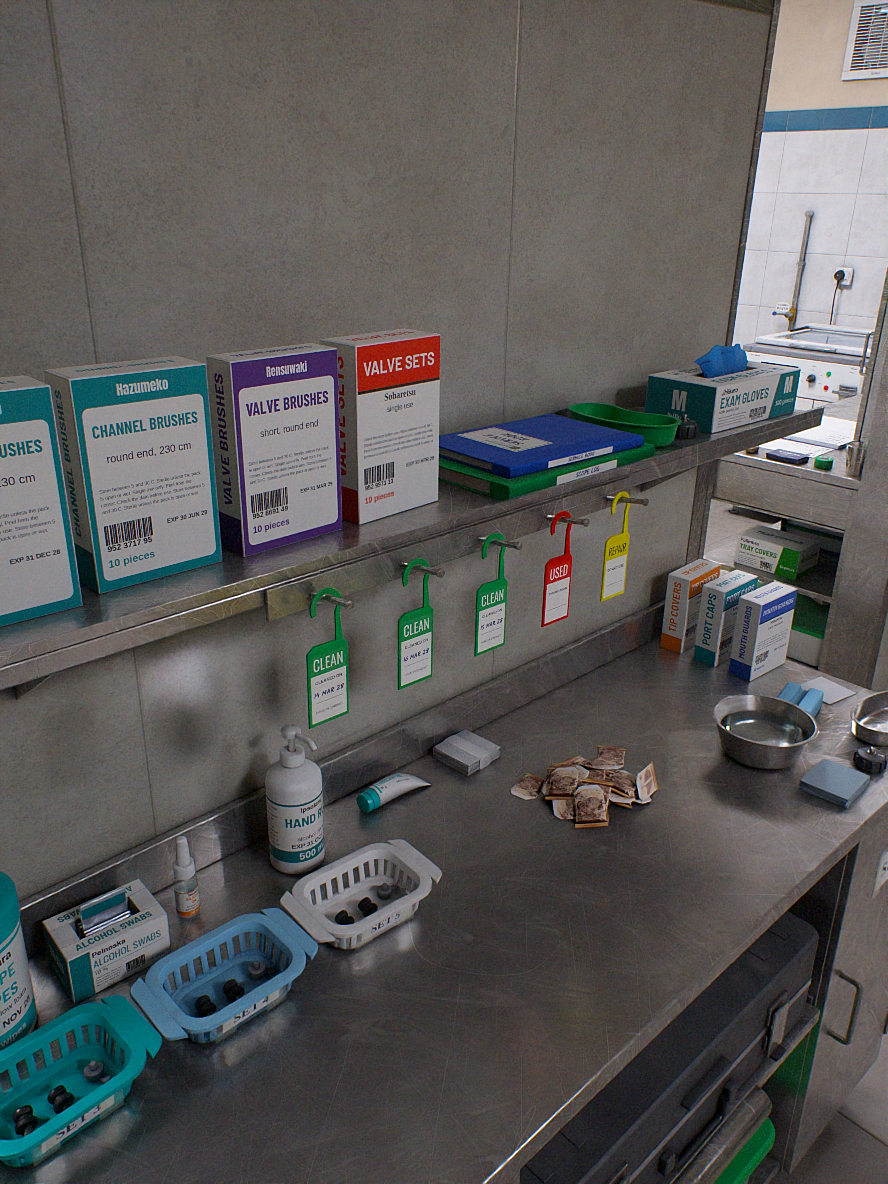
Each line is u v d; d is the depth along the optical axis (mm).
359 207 1121
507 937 1132
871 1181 1780
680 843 1298
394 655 1390
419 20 1104
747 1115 1348
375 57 1079
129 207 938
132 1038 941
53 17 847
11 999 955
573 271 1413
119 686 1087
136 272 961
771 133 5336
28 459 768
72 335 936
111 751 1106
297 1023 1014
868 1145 1844
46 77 856
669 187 1511
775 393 1533
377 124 1105
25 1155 857
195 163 971
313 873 1162
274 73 1001
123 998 986
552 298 1399
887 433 2602
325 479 993
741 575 1783
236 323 1054
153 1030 950
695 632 1837
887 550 2685
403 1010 1032
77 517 849
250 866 1240
